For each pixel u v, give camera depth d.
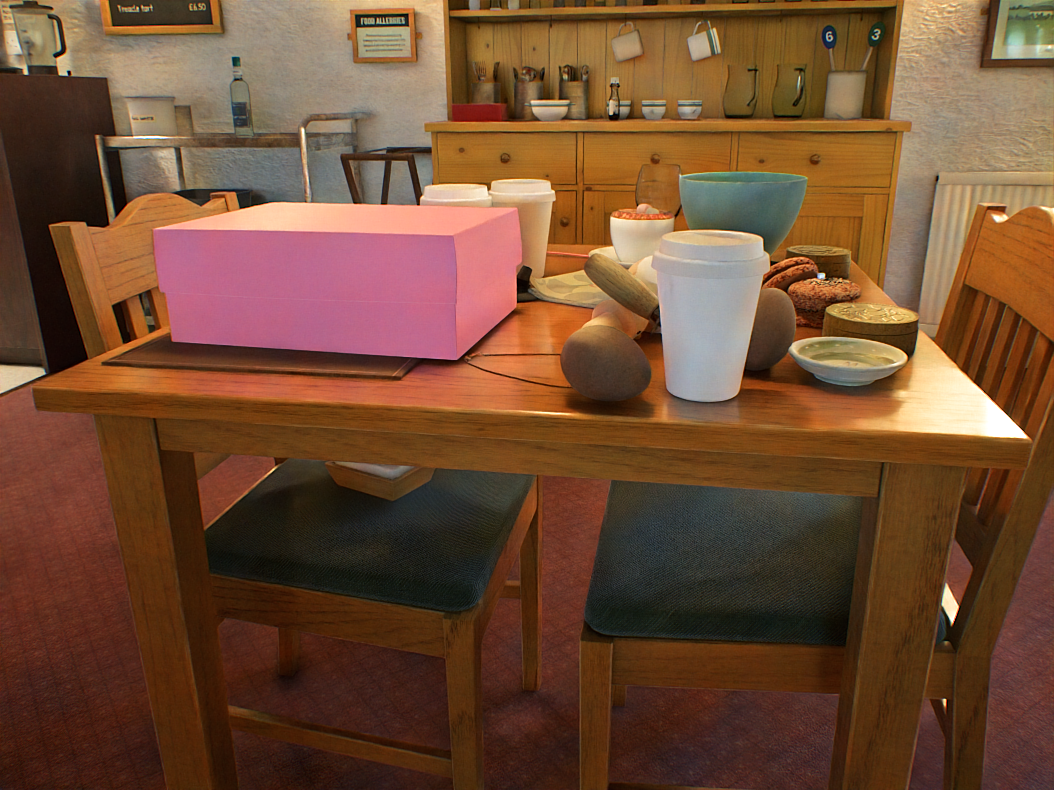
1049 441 0.802
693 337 0.651
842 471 0.665
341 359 0.780
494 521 1.105
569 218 2.844
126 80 3.422
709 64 3.022
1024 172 2.915
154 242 0.804
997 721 1.386
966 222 2.997
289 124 3.369
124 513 0.790
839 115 2.780
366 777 1.279
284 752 1.329
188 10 3.280
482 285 0.812
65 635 1.625
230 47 3.313
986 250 1.023
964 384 0.712
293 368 0.755
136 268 1.037
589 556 1.892
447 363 0.778
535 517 1.351
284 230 0.770
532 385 0.716
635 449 0.689
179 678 0.845
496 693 1.458
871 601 0.691
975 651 0.883
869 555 0.690
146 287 1.053
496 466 0.715
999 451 0.603
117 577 1.822
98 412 0.723
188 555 0.823
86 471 2.346
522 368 0.762
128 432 0.760
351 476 1.138
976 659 0.886
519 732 1.368
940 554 0.667
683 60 3.032
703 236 0.669
